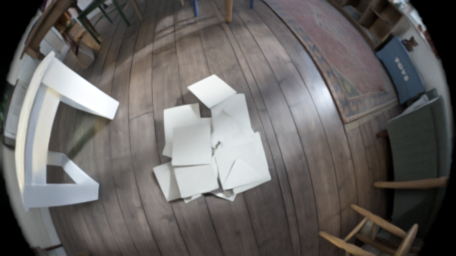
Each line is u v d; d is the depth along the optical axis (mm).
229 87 607
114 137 581
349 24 838
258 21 741
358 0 591
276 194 526
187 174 502
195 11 712
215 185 474
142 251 457
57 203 218
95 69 698
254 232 492
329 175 534
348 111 594
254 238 485
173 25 745
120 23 830
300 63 660
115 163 554
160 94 623
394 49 453
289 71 646
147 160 558
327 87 630
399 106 626
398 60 466
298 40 705
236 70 644
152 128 588
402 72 475
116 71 673
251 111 599
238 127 563
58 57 720
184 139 527
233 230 496
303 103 607
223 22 735
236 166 501
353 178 524
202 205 520
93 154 562
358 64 681
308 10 817
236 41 691
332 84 628
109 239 456
